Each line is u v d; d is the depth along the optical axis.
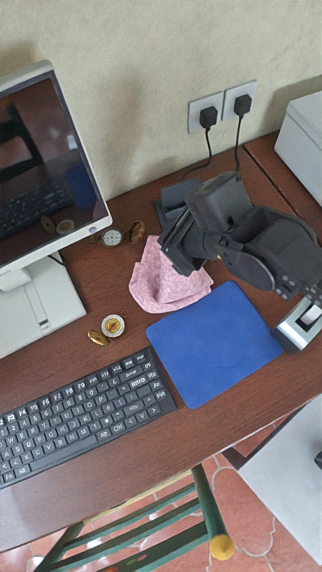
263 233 0.349
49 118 0.398
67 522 0.543
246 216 0.376
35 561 1.112
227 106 0.687
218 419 0.598
